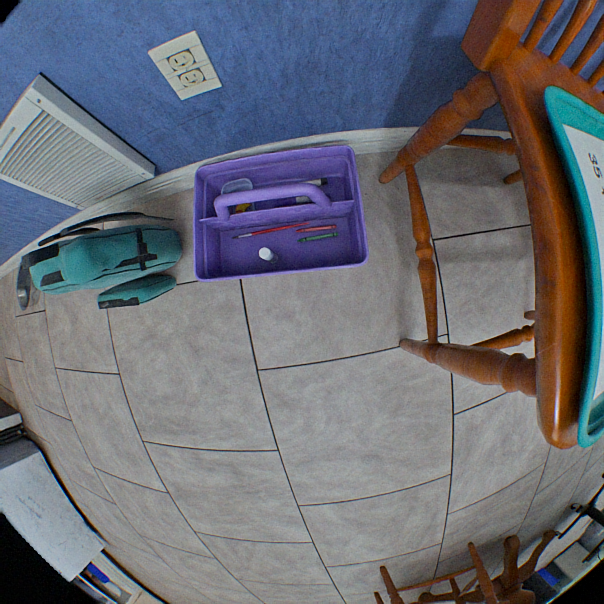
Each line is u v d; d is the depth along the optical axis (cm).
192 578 42.8
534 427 52.5
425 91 37.7
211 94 31.2
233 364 55.0
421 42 25.5
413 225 42.1
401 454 52.8
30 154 18.0
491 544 46.0
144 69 20.9
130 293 41.4
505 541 43.7
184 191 58.5
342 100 39.5
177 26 16.6
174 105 30.5
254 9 17.9
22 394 51.0
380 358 55.1
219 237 56.7
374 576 46.1
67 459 49.0
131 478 50.5
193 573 43.8
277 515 50.7
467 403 53.9
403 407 54.0
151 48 18.1
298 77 32.1
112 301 41.4
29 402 50.9
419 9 19.1
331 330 55.7
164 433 52.9
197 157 47.9
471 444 52.7
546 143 11.9
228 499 51.1
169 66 22.1
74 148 24.5
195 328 55.6
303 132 48.3
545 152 11.8
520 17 7.8
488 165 59.3
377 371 54.9
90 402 53.0
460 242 57.4
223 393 54.3
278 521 50.4
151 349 55.1
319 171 56.4
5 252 41.9
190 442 52.9
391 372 54.8
